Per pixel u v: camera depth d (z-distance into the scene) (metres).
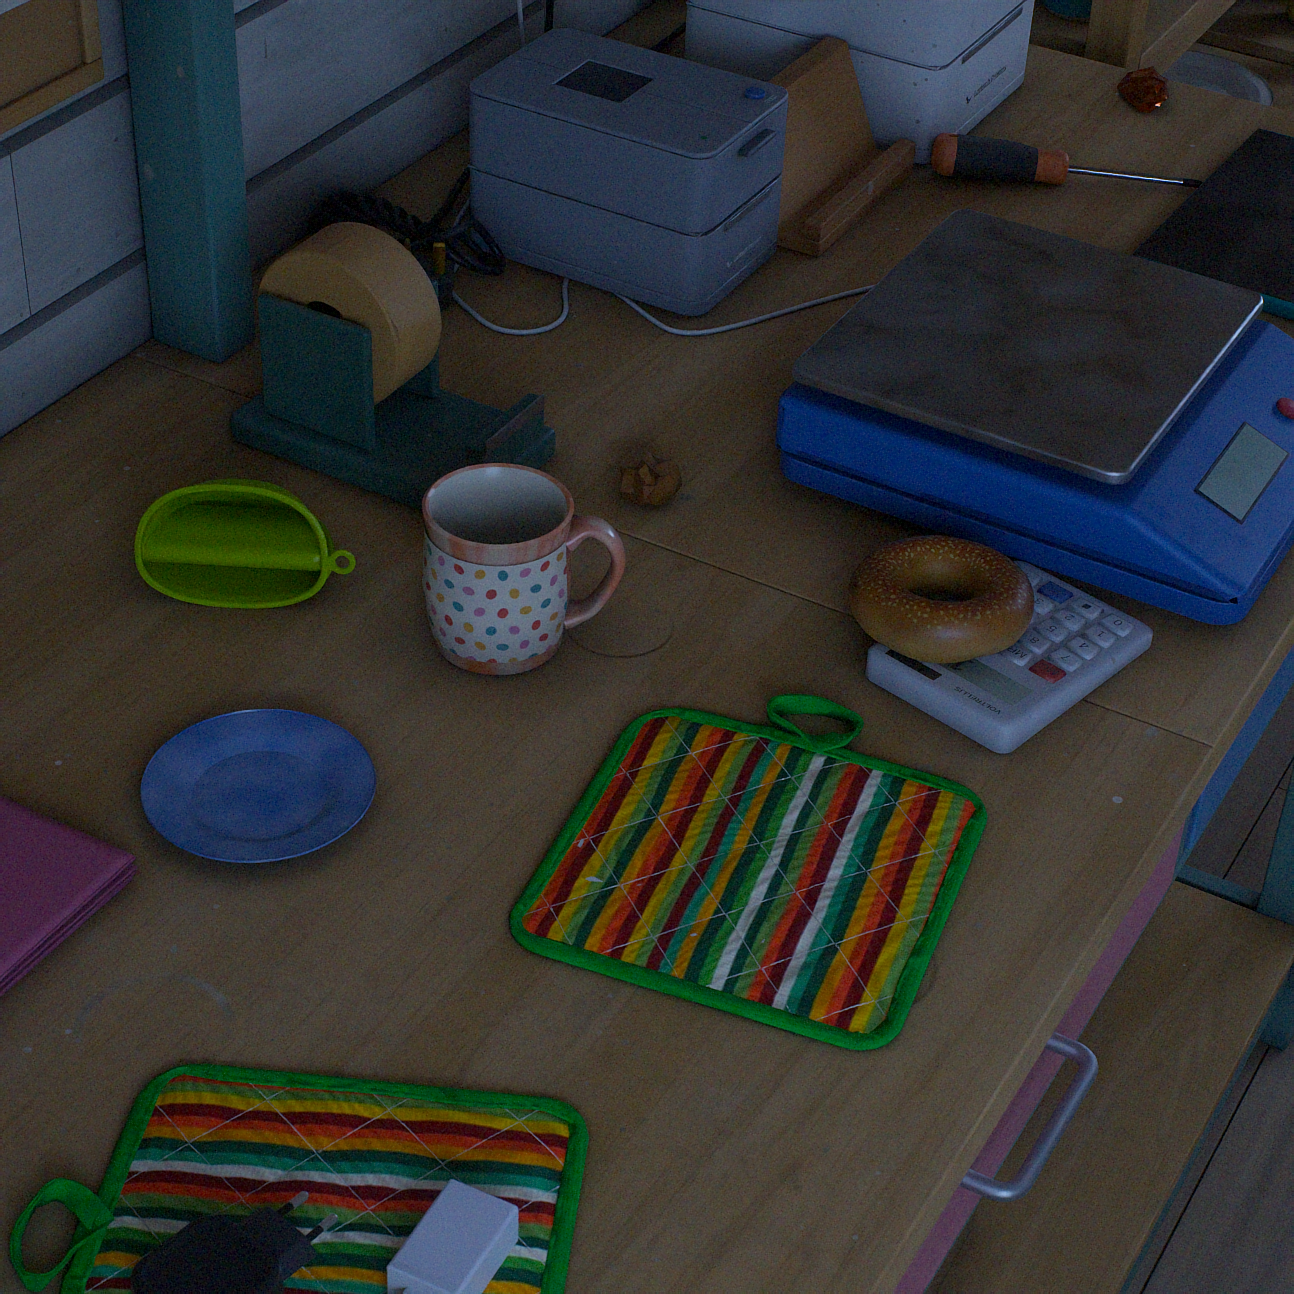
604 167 1.658
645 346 1.664
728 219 1.675
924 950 1.211
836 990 1.185
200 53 1.496
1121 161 1.912
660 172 1.637
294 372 1.505
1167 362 1.508
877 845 1.267
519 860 1.258
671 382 1.629
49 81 1.461
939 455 1.459
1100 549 1.434
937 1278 1.946
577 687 1.371
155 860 1.247
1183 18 2.291
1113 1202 2.048
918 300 1.556
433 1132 1.106
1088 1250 2.007
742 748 1.325
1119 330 1.536
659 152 1.629
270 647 1.389
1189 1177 2.280
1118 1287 1.982
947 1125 1.128
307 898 1.230
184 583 1.423
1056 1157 2.084
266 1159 1.089
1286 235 1.799
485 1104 1.122
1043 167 1.859
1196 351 1.519
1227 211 1.825
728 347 1.668
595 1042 1.160
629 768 1.311
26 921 1.188
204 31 1.492
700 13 1.913
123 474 1.519
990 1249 2.004
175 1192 1.072
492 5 1.895
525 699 1.361
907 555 1.403
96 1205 1.063
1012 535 1.460
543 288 1.721
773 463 1.557
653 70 1.715
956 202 1.847
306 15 1.687
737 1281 1.054
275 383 1.519
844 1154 1.112
